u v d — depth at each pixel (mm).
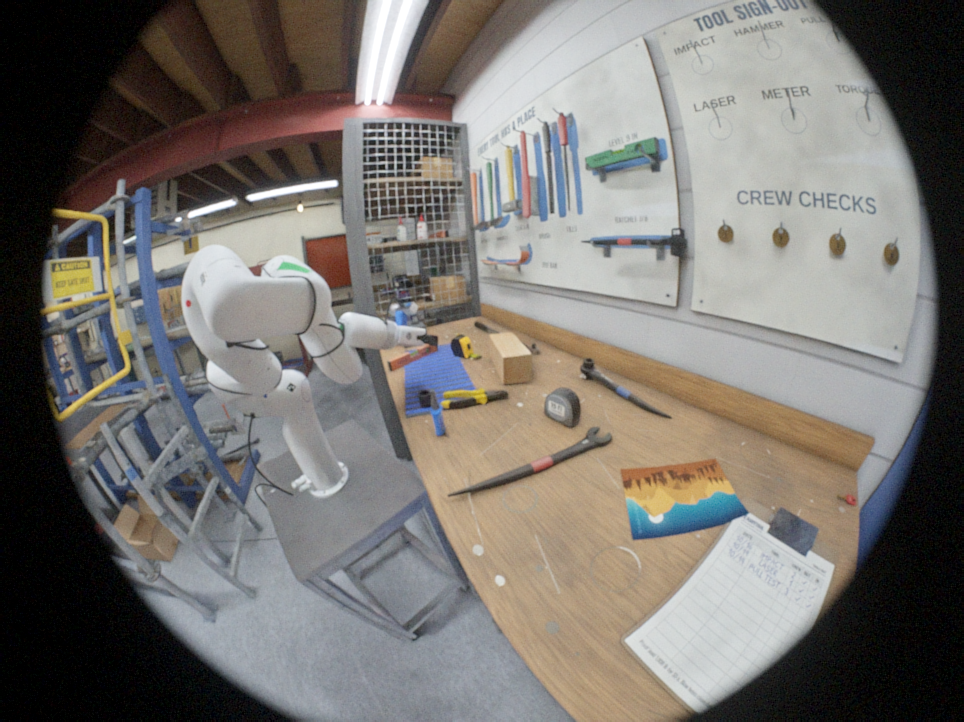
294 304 266
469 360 909
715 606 87
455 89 1309
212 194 1729
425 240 1324
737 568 116
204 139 660
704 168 367
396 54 787
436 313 2522
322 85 1091
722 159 324
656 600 135
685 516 236
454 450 472
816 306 212
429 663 328
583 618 143
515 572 221
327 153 2197
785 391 283
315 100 964
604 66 467
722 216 365
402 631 385
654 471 342
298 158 2065
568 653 103
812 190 175
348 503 421
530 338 1083
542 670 87
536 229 930
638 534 238
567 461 415
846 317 153
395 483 498
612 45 425
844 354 161
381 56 782
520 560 238
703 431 395
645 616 120
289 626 305
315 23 551
